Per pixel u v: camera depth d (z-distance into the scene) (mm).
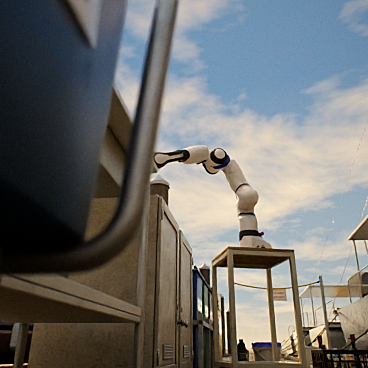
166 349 1606
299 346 1965
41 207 269
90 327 1508
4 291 638
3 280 600
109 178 1335
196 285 2584
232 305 1983
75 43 323
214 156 2415
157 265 1566
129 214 327
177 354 1825
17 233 316
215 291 2345
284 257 2219
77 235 327
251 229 2307
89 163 349
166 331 1641
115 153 1358
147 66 387
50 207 280
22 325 1415
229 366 1928
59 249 325
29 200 255
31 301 768
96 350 1470
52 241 339
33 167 258
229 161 2464
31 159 256
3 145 227
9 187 234
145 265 1438
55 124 288
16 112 240
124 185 339
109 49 403
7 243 346
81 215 331
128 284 1550
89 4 349
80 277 1593
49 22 281
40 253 325
